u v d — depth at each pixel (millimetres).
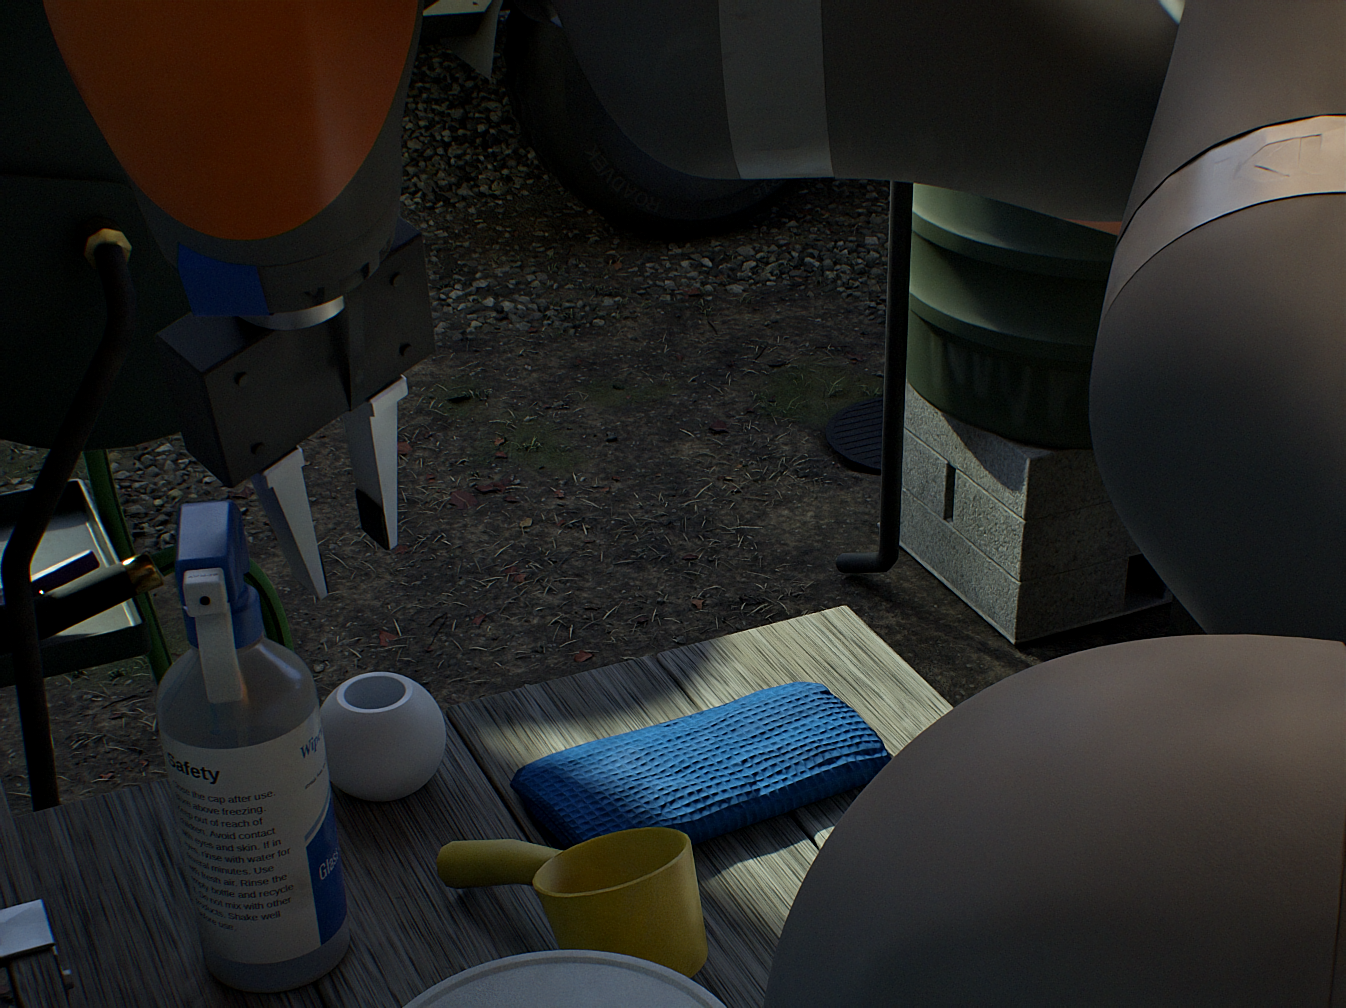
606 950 958
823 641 1288
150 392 1555
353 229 767
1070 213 717
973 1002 376
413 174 4689
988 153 685
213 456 858
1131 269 546
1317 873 361
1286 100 537
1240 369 496
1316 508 477
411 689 1127
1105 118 681
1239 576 516
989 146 683
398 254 856
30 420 1522
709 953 1030
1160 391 518
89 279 1467
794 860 1095
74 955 1025
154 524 3239
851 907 407
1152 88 680
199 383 815
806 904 429
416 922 1049
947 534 3027
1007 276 2662
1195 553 529
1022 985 371
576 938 961
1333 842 364
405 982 1009
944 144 681
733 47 651
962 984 377
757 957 1027
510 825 1121
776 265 4207
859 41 649
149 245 1475
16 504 1833
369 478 969
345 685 1130
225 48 658
